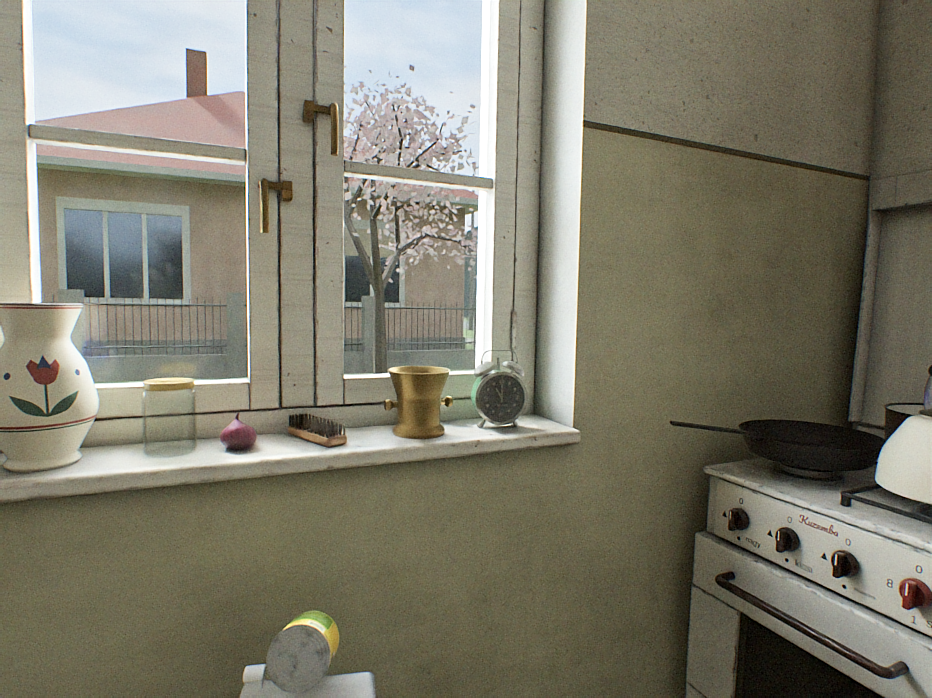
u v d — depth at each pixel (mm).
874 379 1314
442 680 991
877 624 814
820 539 909
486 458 991
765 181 1230
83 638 752
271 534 846
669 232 1125
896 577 803
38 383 703
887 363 1289
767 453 1039
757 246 1235
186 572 800
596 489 1101
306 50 943
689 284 1159
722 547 1075
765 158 1223
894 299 1280
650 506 1164
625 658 1171
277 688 683
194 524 800
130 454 816
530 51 1119
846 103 1326
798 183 1276
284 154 942
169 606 794
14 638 718
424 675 975
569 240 1064
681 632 1235
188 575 802
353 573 906
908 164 1302
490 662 1030
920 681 762
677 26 1092
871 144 1377
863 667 788
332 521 884
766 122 1217
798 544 941
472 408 1130
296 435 934
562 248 1087
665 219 1118
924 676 757
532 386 1185
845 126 1331
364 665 927
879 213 1304
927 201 1186
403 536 937
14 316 702
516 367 1025
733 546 1072
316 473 868
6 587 711
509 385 1024
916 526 825
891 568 809
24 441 704
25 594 720
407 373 927
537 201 1154
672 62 1094
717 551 1086
